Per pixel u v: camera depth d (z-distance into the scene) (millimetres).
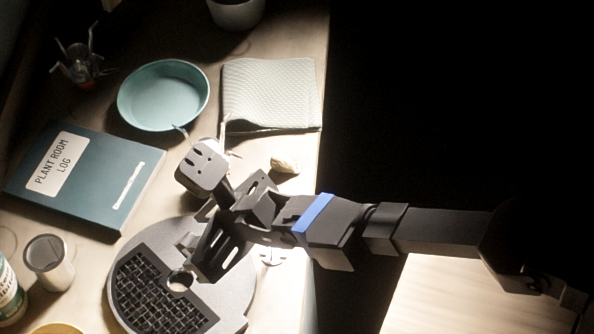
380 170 2412
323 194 936
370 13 2768
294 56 1445
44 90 1440
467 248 795
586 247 729
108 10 1415
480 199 2336
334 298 2193
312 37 1468
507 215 783
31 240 1184
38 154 1340
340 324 2150
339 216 895
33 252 1192
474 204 2328
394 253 861
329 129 2506
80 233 1269
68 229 1274
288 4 1518
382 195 2364
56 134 1361
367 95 2570
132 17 1499
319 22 1488
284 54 1449
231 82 1390
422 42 2682
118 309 1177
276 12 1509
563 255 727
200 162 975
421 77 2599
